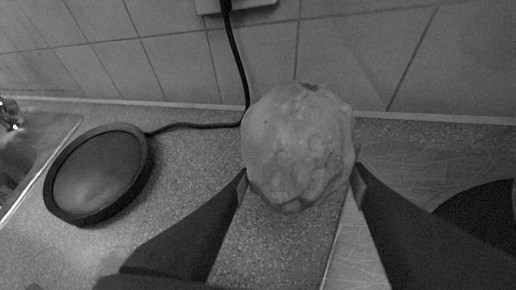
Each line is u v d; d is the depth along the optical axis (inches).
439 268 2.43
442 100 8.90
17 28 15.28
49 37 14.76
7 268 13.32
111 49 13.49
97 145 14.83
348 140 4.80
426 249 2.68
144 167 12.45
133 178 12.59
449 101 8.83
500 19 6.67
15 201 15.70
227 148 12.24
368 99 9.97
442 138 9.10
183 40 11.20
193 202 11.38
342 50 8.88
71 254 12.31
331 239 8.71
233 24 9.69
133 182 12.01
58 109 20.01
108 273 11.05
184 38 11.09
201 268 3.46
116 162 13.52
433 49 7.79
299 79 10.47
